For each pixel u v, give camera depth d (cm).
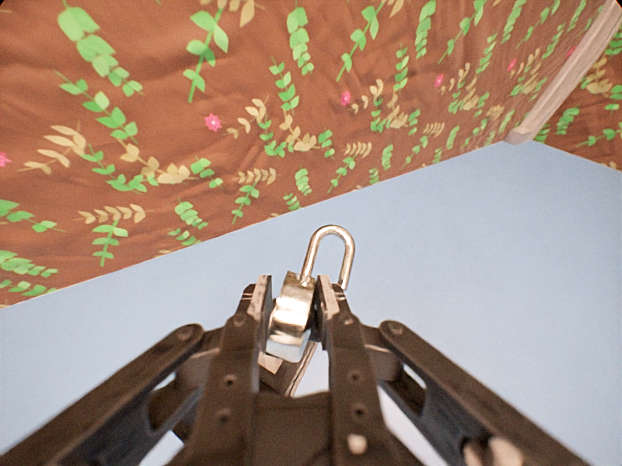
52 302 35.0
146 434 6.7
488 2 37.7
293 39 28.4
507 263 40.3
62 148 25.5
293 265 39.6
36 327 32.6
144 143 28.4
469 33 39.8
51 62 21.5
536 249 42.4
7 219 27.7
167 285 36.9
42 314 33.8
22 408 26.8
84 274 36.6
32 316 33.7
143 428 6.6
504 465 5.1
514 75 52.8
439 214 48.6
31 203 27.6
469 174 58.8
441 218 47.8
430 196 52.6
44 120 23.6
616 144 58.6
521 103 61.9
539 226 46.4
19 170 25.3
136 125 26.9
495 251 42.0
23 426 25.8
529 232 45.3
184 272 38.5
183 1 22.5
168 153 30.3
